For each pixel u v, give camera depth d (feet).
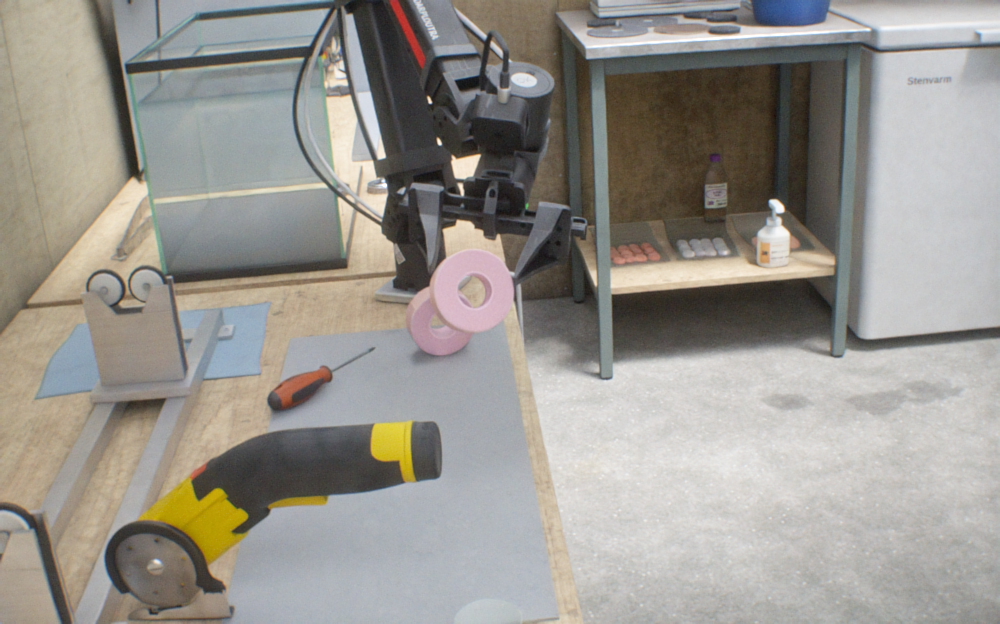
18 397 3.673
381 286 4.411
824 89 9.779
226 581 2.657
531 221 3.241
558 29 10.107
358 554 2.721
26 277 4.578
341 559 2.706
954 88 8.658
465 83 3.629
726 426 8.519
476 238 4.872
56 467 3.217
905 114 8.712
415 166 4.016
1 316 4.277
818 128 10.041
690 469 7.979
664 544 7.153
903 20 8.647
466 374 3.616
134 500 2.899
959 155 8.877
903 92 8.641
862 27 8.415
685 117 10.510
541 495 2.934
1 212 4.356
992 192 9.022
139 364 3.465
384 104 4.025
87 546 2.823
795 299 10.703
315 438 2.372
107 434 3.336
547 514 2.849
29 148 4.718
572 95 10.157
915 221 9.069
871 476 7.714
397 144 4.022
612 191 10.735
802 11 8.516
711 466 7.997
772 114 10.561
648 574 6.870
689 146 10.621
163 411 3.371
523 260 3.075
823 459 7.973
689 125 10.542
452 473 3.051
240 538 2.452
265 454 2.368
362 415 3.398
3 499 3.060
